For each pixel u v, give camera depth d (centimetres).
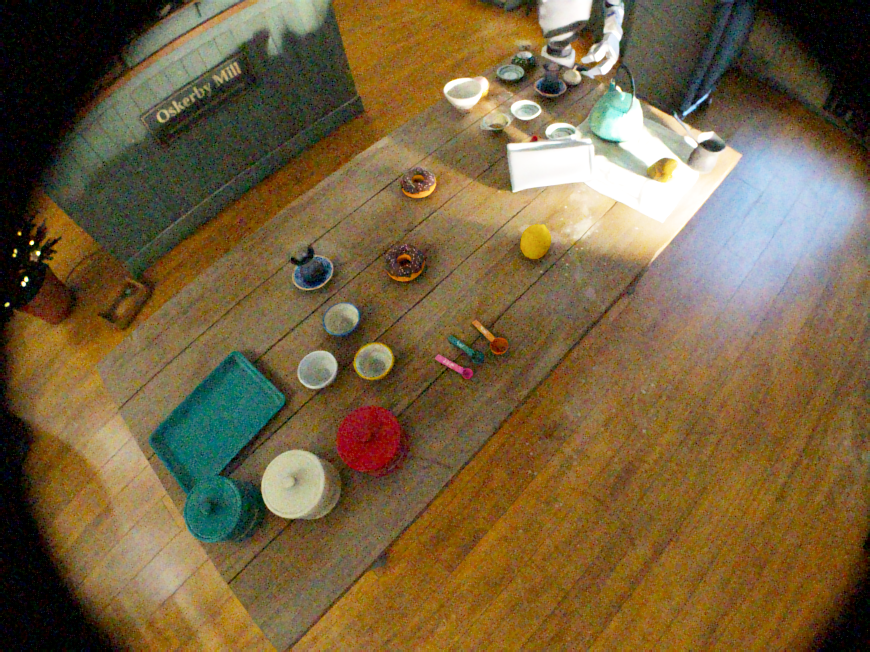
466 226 109.6
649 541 146.6
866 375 166.9
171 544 153.2
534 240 98.1
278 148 229.6
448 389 90.8
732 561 141.2
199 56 165.6
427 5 317.9
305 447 87.0
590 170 108.2
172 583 146.8
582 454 161.3
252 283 105.6
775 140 232.3
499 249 105.9
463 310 98.9
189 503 73.6
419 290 101.9
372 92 265.6
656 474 156.4
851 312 180.6
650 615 136.1
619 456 160.1
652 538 146.9
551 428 166.2
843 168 222.2
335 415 89.6
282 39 189.4
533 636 135.9
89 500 161.2
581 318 96.4
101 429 175.2
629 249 103.9
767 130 236.3
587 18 131.6
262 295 103.9
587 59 128.4
